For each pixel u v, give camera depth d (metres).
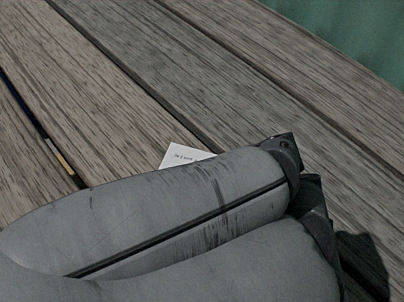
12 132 0.367
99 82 0.415
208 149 0.366
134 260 0.062
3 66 0.430
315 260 0.080
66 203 0.065
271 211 0.078
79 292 0.055
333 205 0.334
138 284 0.061
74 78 0.418
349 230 0.320
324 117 0.408
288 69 0.443
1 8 0.510
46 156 0.351
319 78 0.436
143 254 0.062
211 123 0.385
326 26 0.490
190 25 0.489
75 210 0.063
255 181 0.076
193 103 0.401
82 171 0.344
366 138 0.384
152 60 0.441
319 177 0.132
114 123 0.380
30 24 0.483
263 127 0.386
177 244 0.066
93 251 0.059
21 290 0.051
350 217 0.327
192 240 0.067
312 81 0.432
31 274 0.054
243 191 0.074
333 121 0.400
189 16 0.501
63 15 0.519
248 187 0.075
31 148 0.356
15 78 0.416
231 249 0.071
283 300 0.071
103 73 0.424
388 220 0.327
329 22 0.483
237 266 0.069
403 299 0.282
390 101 0.421
